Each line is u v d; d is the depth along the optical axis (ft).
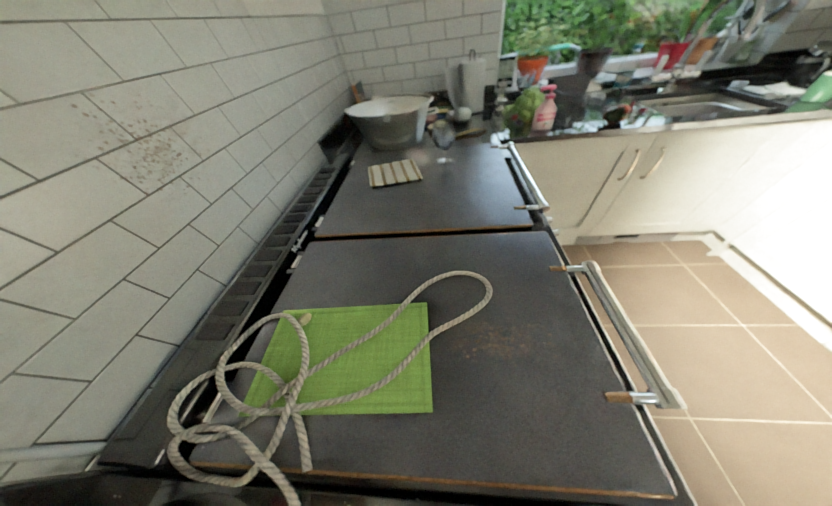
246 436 1.051
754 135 3.202
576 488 0.837
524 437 0.946
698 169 3.673
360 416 1.058
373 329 1.308
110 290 1.171
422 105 2.946
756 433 2.961
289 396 1.054
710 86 3.887
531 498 0.904
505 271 1.541
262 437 1.042
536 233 1.758
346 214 2.210
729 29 3.933
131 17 1.315
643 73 4.241
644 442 0.898
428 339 1.236
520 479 0.864
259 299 1.582
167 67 1.471
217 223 1.722
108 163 1.188
